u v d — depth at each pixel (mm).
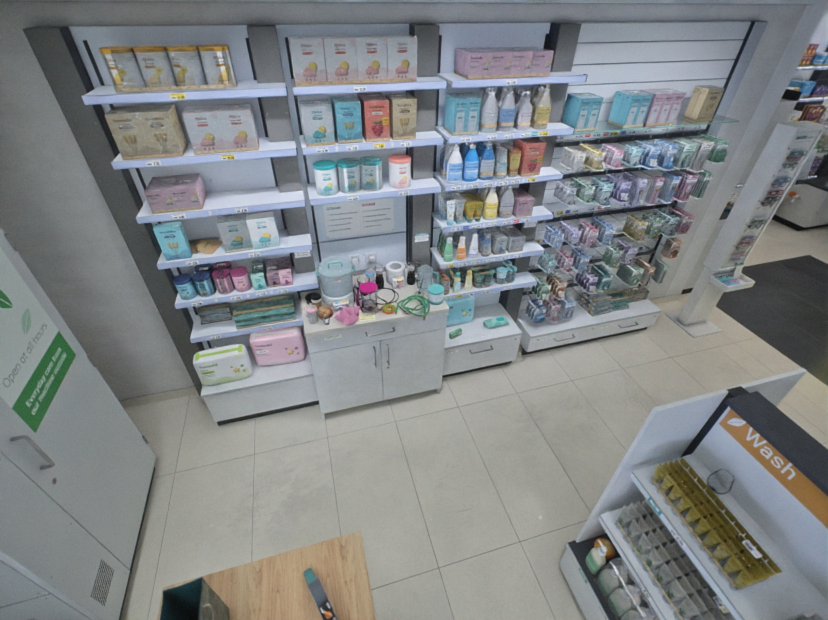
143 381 3000
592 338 3705
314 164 2232
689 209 3501
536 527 2427
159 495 2558
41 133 1971
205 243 2368
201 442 2858
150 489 2588
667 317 4004
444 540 2365
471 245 2793
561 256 3141
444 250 2806
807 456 1267
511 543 2356
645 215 3358
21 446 1555
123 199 2129
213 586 1422
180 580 2193
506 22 2243
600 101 2415
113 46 1755
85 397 2004
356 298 2569
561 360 3525
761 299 4254
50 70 1752
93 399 2068
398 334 2683
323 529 2407
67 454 1805
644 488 1552
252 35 1871
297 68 1893
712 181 3380
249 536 2372
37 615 1685
